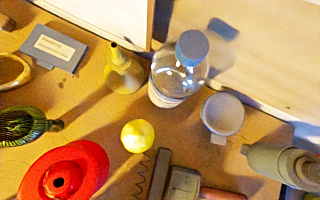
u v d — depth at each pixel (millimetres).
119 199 374
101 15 244
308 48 197
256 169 400
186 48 183
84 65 407
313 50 198
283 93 307
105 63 415
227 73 319
